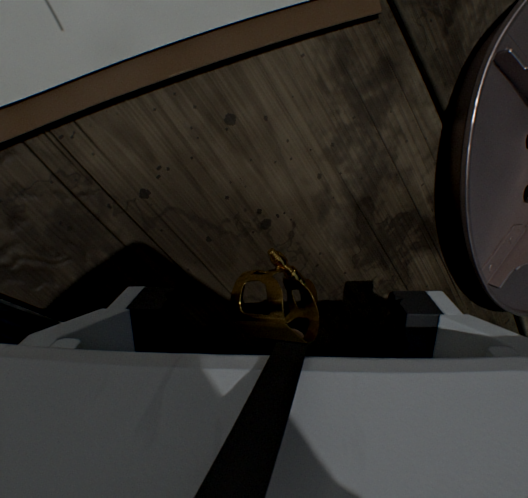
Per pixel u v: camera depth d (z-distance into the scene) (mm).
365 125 151
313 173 147
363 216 162
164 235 130
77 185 115
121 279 128
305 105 138
